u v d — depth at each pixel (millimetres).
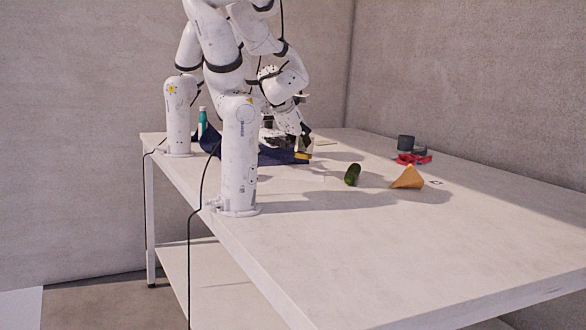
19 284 2278
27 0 1984
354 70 2799
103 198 2359
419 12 2260
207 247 2367
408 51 2351
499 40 1859
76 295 2269
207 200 1145
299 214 1179
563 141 1648
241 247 968
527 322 1833
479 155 1990
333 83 2825
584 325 1625
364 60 2699
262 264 885
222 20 1016
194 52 1631
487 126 1941
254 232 1042
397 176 1637
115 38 2186
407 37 2351
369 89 2675
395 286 829
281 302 797
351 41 2806
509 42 1818
